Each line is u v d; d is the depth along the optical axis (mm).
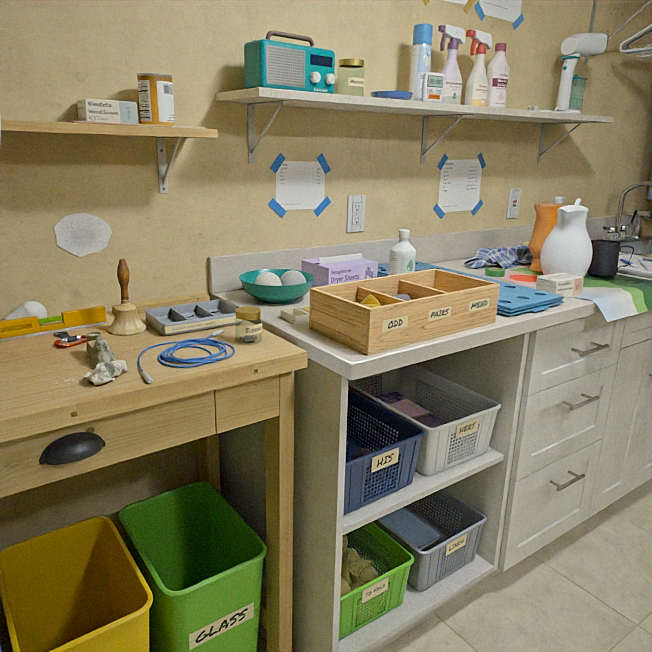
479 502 1681
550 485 1729
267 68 1318
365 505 1337
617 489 2018
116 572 1380
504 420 1556
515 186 2203
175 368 1043
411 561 1474
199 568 1625
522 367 1490
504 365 1526
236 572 1264
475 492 1688
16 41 1151
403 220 1901
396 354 1124
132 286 1416
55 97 1214
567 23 2131
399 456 1460
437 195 1965
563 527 1840
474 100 1782
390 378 1846
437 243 2001
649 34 2187
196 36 1352
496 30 1926
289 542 1311
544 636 1588
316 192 1665
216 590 1245
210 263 1507
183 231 1457
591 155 2450
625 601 1719
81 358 1081
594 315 1601
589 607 1692
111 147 1304
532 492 1674
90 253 1335
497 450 1593
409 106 1507
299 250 1661
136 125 1177
